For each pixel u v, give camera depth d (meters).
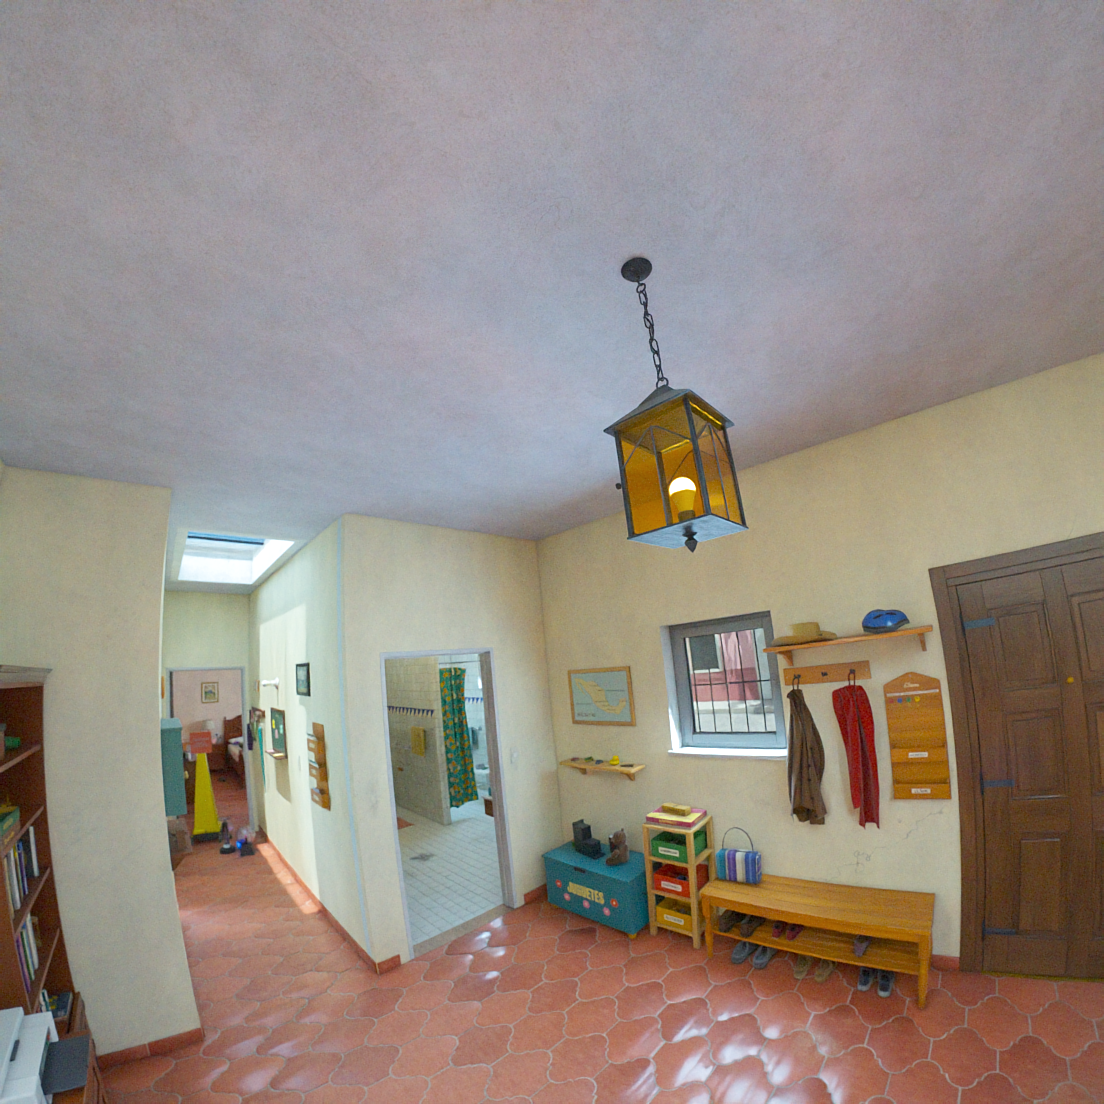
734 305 1.324
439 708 5.346
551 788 3.606
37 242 0.688
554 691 3.794
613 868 2.805
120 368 1.188
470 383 1.656
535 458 2.385
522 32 0.563
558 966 2.331
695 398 0.930
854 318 1.370
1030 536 1.666
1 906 0.814
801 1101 1.154
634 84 0.666
